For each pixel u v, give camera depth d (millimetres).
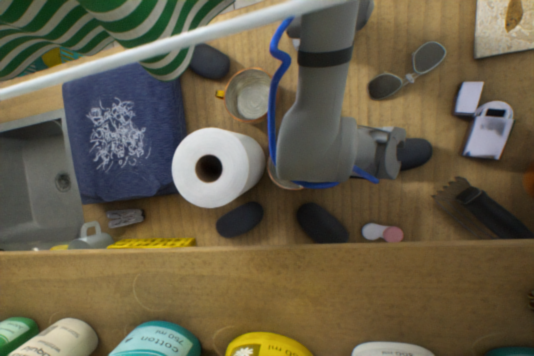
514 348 304
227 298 414
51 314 538
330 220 691
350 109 662
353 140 335
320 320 374
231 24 85
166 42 93
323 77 302
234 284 407
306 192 719
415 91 617
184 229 847
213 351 433
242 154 539
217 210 804
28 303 555
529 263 295
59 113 937
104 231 945
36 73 948
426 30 596
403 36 610
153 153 782
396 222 663
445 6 581
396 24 611
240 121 689
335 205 701
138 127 790
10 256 553
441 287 324
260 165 668
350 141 335
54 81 110
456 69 589
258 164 640
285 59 309
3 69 389
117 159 827
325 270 363
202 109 778
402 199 652
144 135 787
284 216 745
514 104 567
